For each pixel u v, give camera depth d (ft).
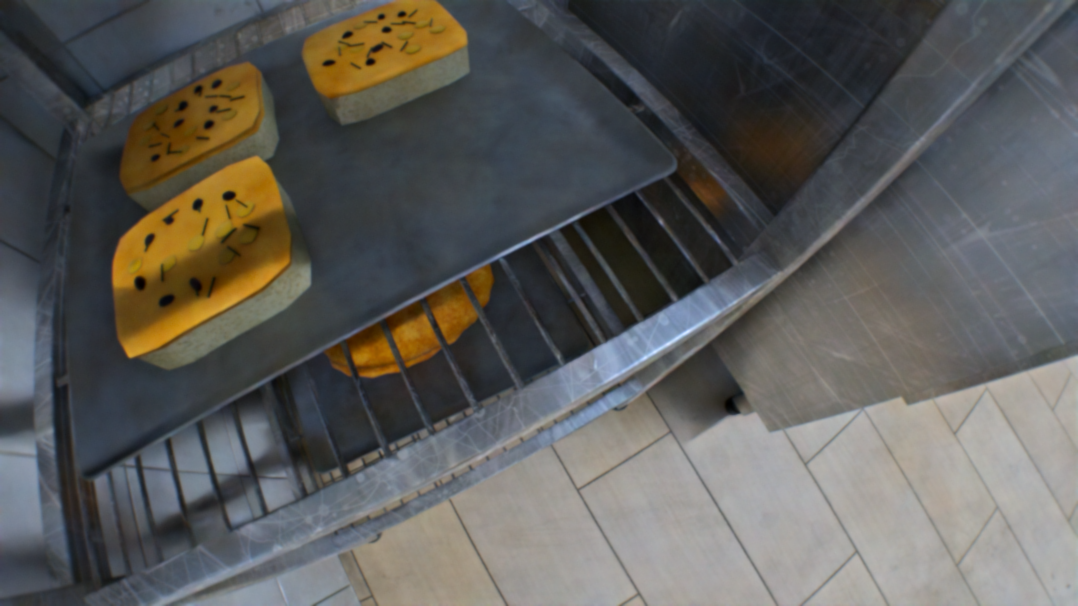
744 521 2.181
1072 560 1.926
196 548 0.546
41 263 0.755
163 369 0.660
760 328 1.690
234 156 0.801
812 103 1.018
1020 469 2.244
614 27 1.621
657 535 2.155
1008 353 0.750
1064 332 0.614
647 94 1.005
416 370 1.840
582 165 0.877
